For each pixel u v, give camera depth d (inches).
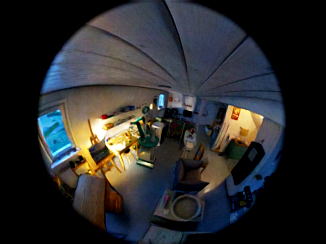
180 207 19.57
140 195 49.43
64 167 21.45
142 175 71.94
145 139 72.15
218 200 38.19
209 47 3.75
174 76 19.87
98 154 45.64
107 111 67.89
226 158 99.75
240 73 5.07
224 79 9.95
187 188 46.33
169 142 138.79
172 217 21.24
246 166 35.24
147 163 82.94
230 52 3.02
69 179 20.64
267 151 17.74
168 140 144.37
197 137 165.35
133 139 84.72
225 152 107.67
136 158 94.04
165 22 2.10
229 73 6.81
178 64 10.17
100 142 48.51
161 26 2.53
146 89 126.75
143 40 4.39
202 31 2.21
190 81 22.27
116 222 17.08
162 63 10.78
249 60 2.15
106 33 2.26
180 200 23.10
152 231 10.23
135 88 99.91
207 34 2.32
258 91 5.50
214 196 44.50
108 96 63.98
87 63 6.37
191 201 21.98
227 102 25.90
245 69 3.68
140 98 118.47
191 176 57.14
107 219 16.17
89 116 48.99
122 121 85.71
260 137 30.48
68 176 20.78
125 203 37.79
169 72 16.30
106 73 16.14
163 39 4.21
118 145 69.80
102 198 17.83
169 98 265.38
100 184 24.55
